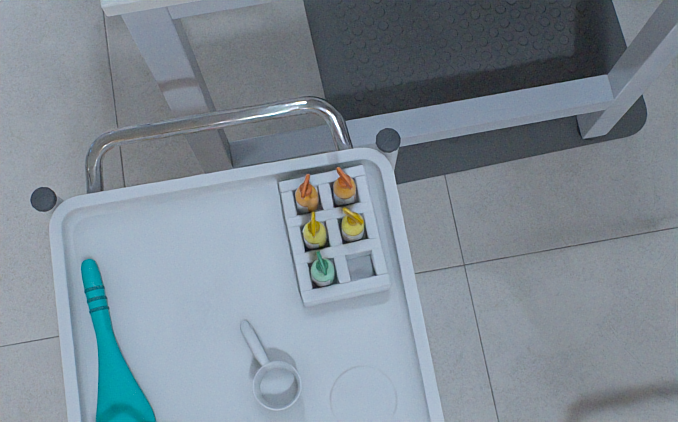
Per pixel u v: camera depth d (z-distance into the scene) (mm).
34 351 1589
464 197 1650
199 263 847
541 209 1642
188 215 859
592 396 1557
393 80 1700
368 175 866
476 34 1724
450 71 1703
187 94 1113
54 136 1690
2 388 1574
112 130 868
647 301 1597
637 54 1333
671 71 1707
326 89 1704
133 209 861
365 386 816
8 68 1726
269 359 823
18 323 1602
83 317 835
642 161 1663
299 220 825
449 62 1710
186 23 1745
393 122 1452
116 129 869
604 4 1739
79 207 846
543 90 1463
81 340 829
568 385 1562
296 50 1728
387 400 813
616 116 1552
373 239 820
